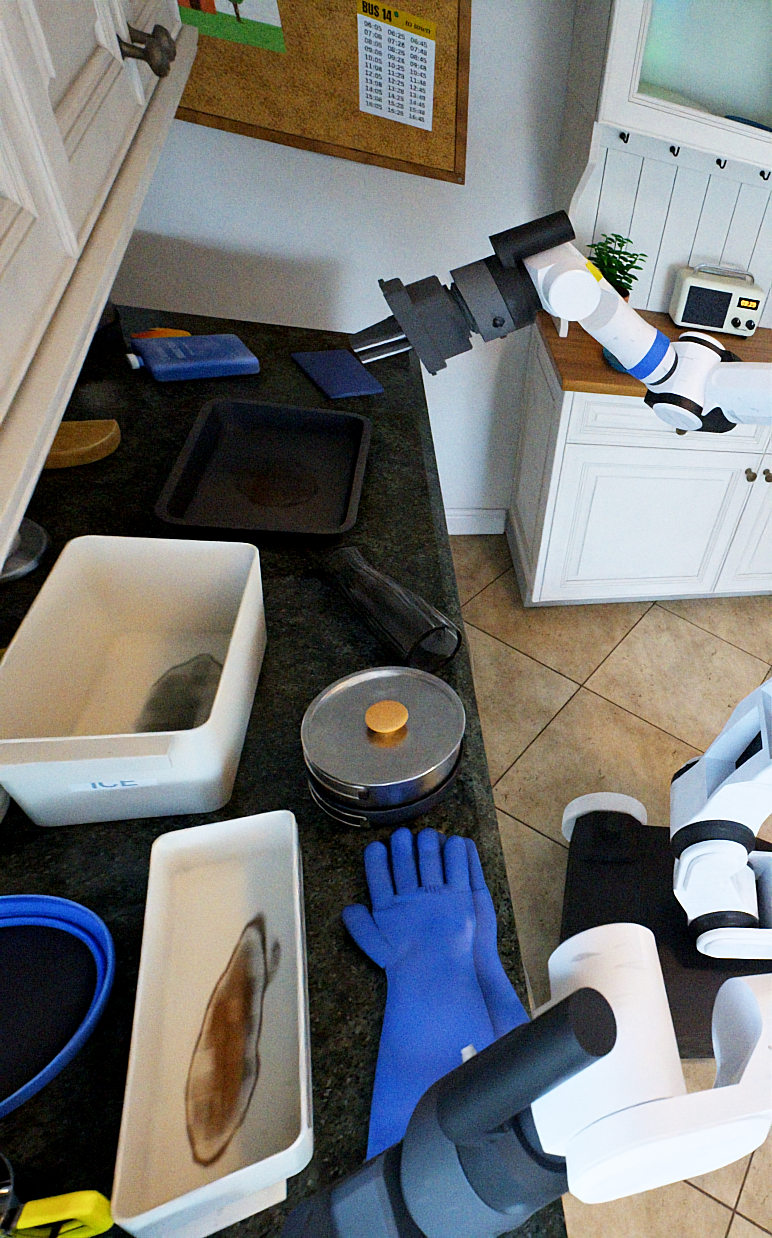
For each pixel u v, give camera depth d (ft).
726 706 7.474
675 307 6.798
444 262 6.076
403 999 2.171
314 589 3.230
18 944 2.047
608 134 5.784
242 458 3.650
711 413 3.540
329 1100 2.013
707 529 7.453
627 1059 1.244
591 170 5.235
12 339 1.577
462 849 2.546
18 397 1.545
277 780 2.583
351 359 4.541
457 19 5.015
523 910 5.393
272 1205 1.845
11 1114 1.830
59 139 1.896
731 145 5.375
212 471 3.523
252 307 5.780
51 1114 1.848
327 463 3.820
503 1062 1.191
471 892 2.465
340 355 4.534
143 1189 1.785
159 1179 1.815
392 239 5.813
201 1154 1.864
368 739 2.500
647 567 7.485
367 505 3.710
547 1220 1.988
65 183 1.931
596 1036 1.186
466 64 5.177
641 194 6.247
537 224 2.800
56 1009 1.974
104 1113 1.874
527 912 5.392
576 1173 1.160
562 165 5.740
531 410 6.862
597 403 5.921
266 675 2.860
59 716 2.388
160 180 5.059
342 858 2.466
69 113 2.041
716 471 6.971
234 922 2.231
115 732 2.521
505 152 5.688
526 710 6.667
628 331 3.247
